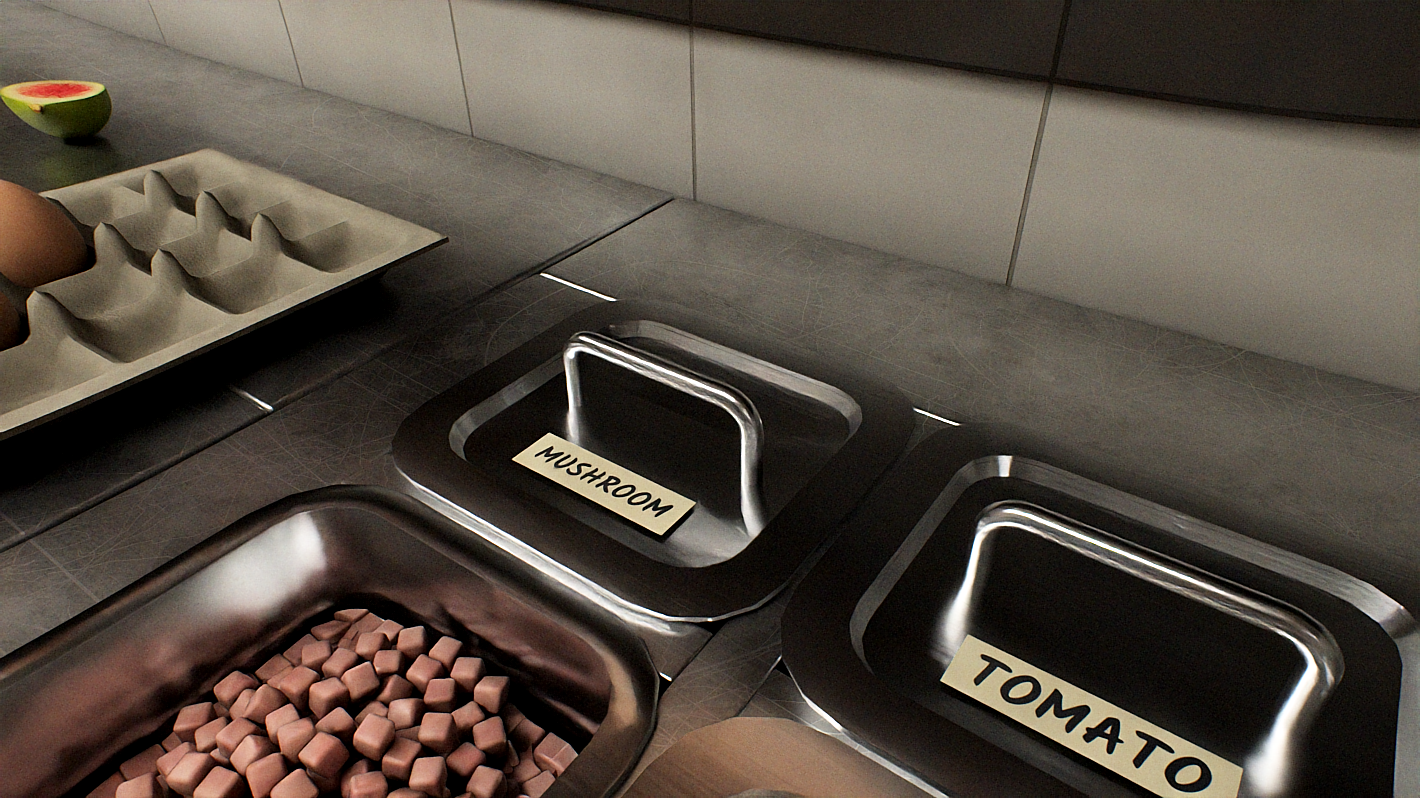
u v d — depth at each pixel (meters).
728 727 0.250
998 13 0.408
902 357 0.409
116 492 0.344
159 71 0.782
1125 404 0.378
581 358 0.376
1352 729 0.259
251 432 0.370
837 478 0.334
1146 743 0.252
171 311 0.423
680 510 0.330
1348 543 0.306
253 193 0.532
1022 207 0.443
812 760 0.241
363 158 0.619
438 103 0.666
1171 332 0.423
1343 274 0.380
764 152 0.517
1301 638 0.242
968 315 0.439
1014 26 0.407
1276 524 0.313
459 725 0.290
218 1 0.770
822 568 0.298
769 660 0.273
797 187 0.515
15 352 0.385
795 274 0.477
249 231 0.492
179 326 0.421
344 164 0.610
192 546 0.317
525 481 0.347
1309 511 0.324
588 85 0.571
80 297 0.437
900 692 0.266
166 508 0.333
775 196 0.526
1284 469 0.343
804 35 0.468
